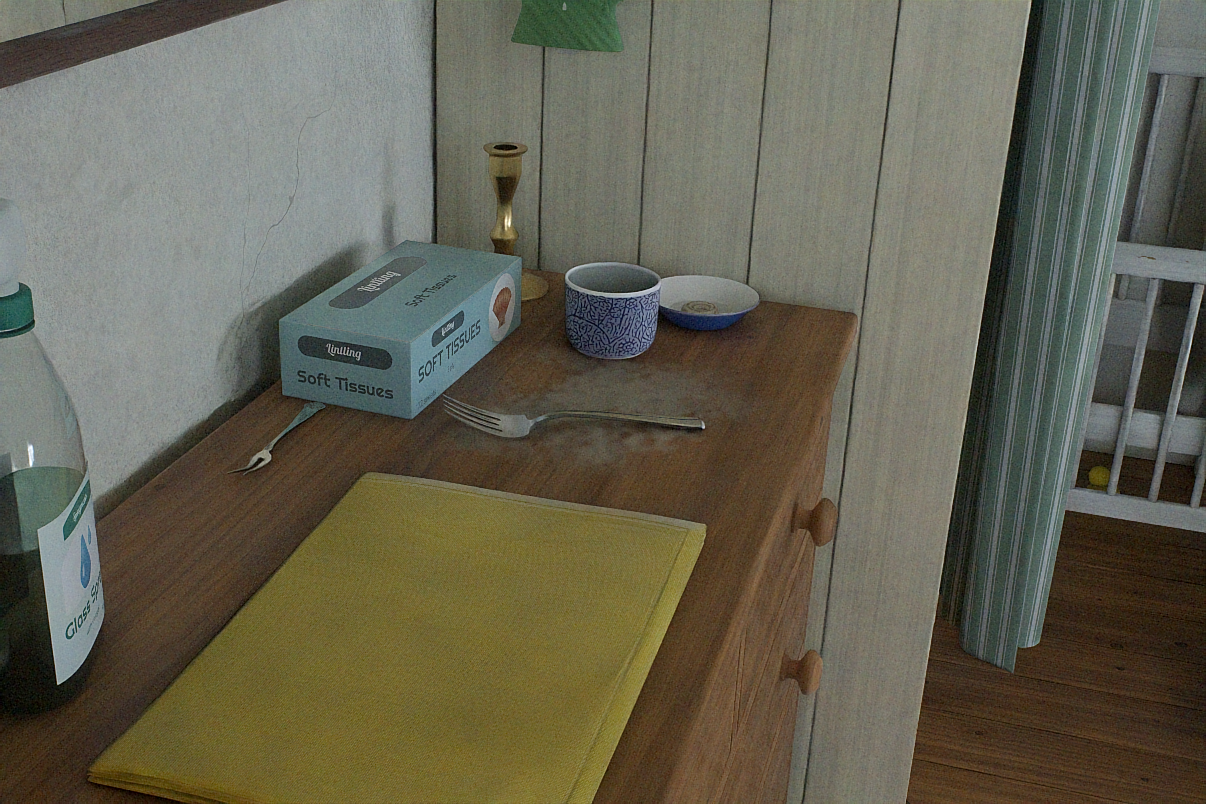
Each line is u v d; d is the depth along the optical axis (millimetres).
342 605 895
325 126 1292
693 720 822
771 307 1430
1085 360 2051
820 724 1673
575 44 1399
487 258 1326
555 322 1370
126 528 991
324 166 1302
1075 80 1856
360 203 1387
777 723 1405
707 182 1466
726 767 1073
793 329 1378
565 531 984
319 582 919
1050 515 2146
